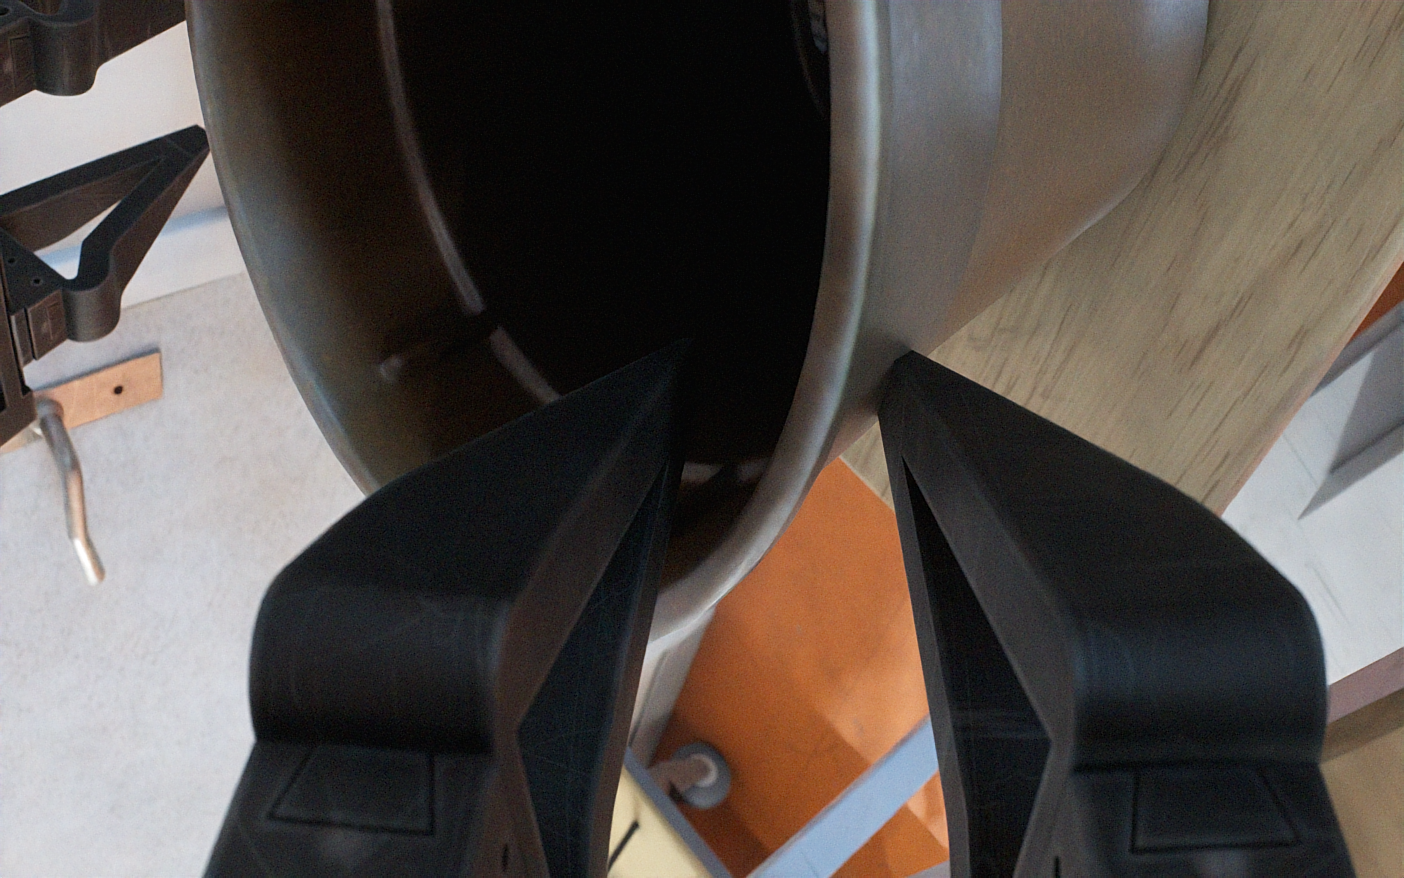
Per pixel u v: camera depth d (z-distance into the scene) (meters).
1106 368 0.257
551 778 0.107
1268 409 0.230
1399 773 0.198
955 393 0.119
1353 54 0.195
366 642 0.074
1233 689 0.070
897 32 0.102
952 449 0.104
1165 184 0.232
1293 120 0.208
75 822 0.985
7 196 0.299
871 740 1.724
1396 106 0.192
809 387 0.109
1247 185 0.219
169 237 0.674
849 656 1.702
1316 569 0.965
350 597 0.076
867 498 1.573
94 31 0.246
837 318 0.104
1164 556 0.080
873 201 0.097
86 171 0.313
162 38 0.600
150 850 1.113
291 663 0.074
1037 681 0.079
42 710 0.861
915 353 0.135
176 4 0.284
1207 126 0.221
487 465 0.099
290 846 0.069
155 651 0.930
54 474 0.732
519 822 0.080
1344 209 0.205
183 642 0.953
